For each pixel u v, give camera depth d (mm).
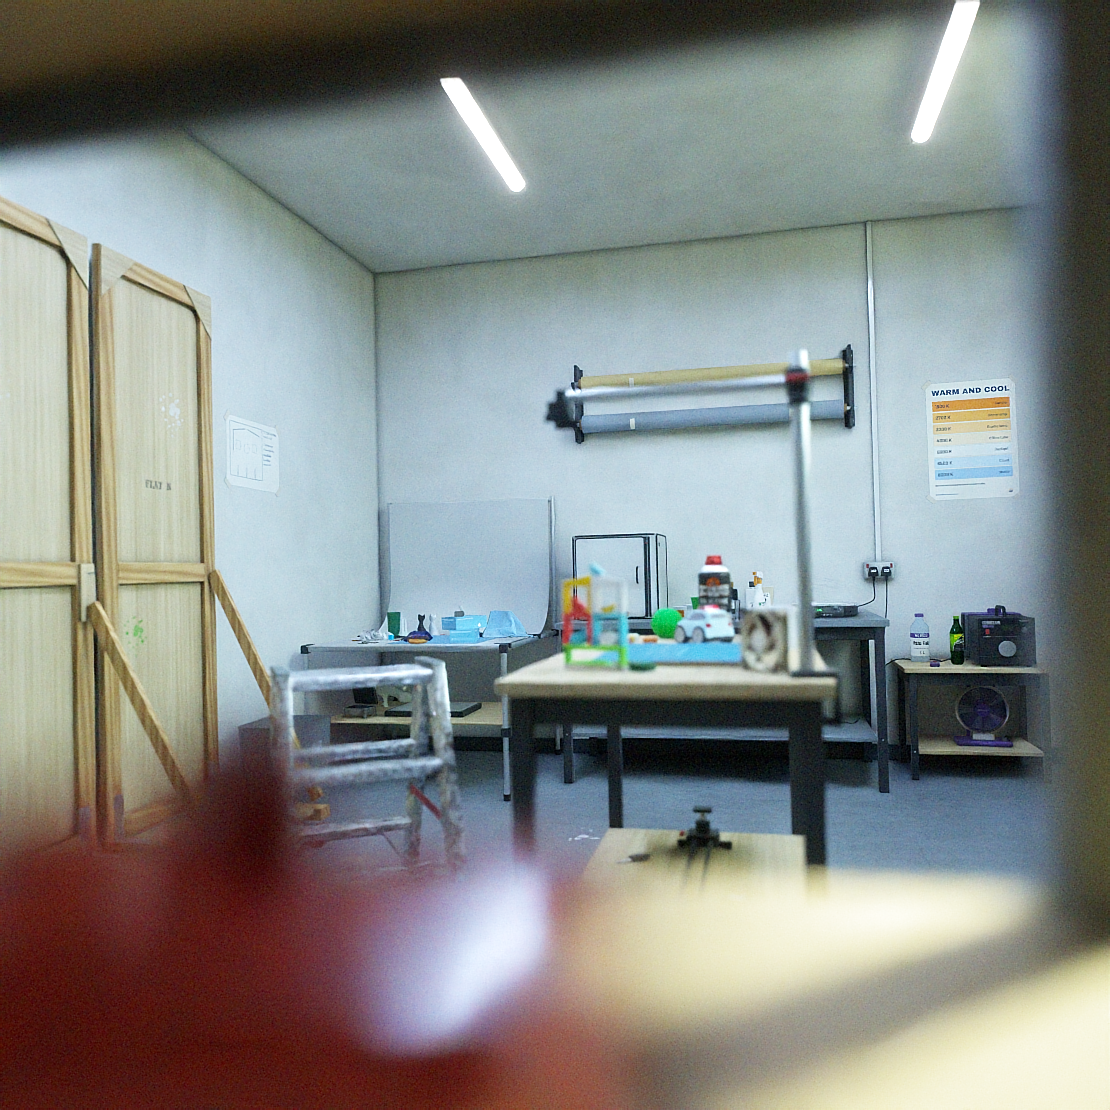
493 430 5155
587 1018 126
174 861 161
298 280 4448
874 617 4164
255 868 156
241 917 134
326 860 160
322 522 4622
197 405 3515
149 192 3371
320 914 134
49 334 2791
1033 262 326
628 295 4989
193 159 3641
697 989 269
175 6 372
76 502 2854
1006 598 4542
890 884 2848
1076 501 304
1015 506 4537
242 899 141
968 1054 230
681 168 4023
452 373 5214
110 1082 106
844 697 4711
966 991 264
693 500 4897
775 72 3259
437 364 5235
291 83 397
